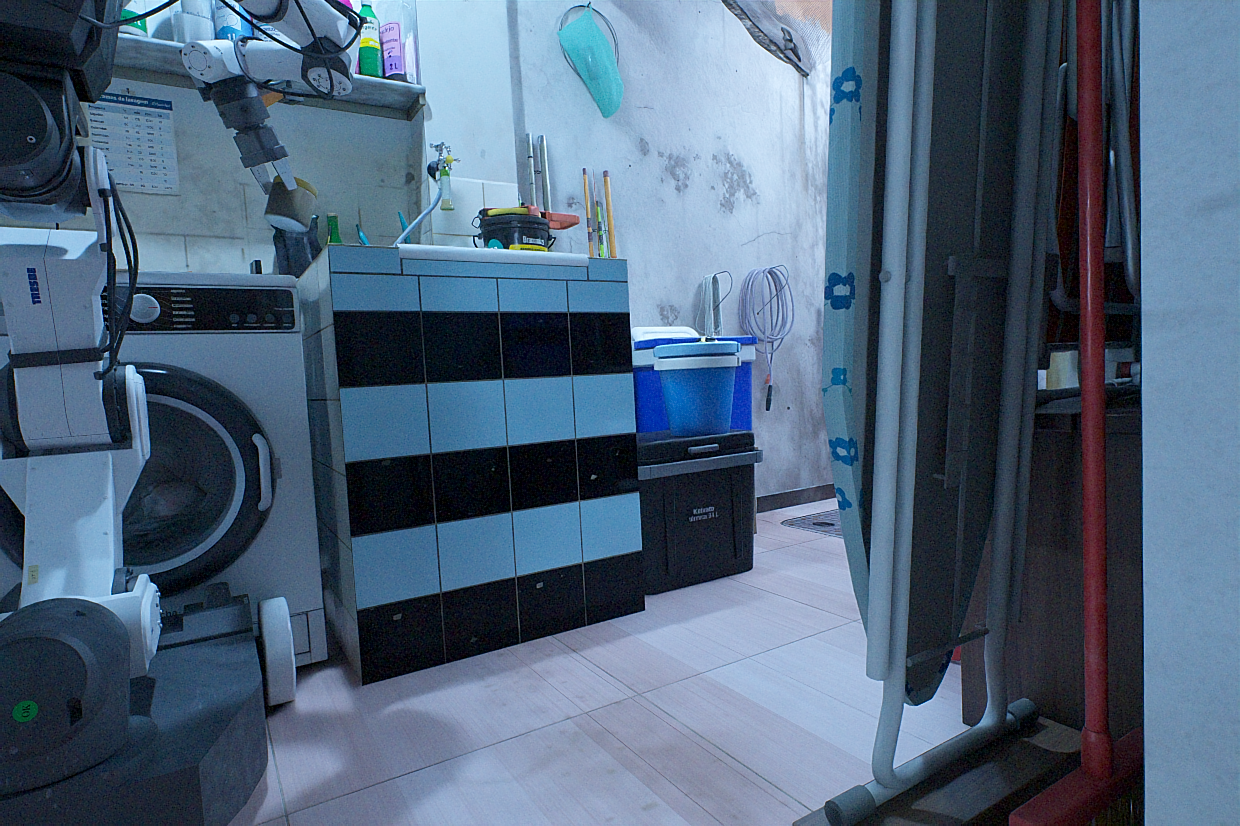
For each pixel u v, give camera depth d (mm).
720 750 1097
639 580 1753
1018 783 850
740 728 1161
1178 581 461
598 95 2405
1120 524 918
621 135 2499
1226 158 423
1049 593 1003
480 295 1514
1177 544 460
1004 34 846
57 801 748
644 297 2568
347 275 1369
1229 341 428
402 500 1436
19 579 1236
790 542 2379
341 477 1420
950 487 888
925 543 873
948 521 894
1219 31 421
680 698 1279
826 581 1928
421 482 1456
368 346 1393
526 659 1497
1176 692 467
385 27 2023
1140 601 905
